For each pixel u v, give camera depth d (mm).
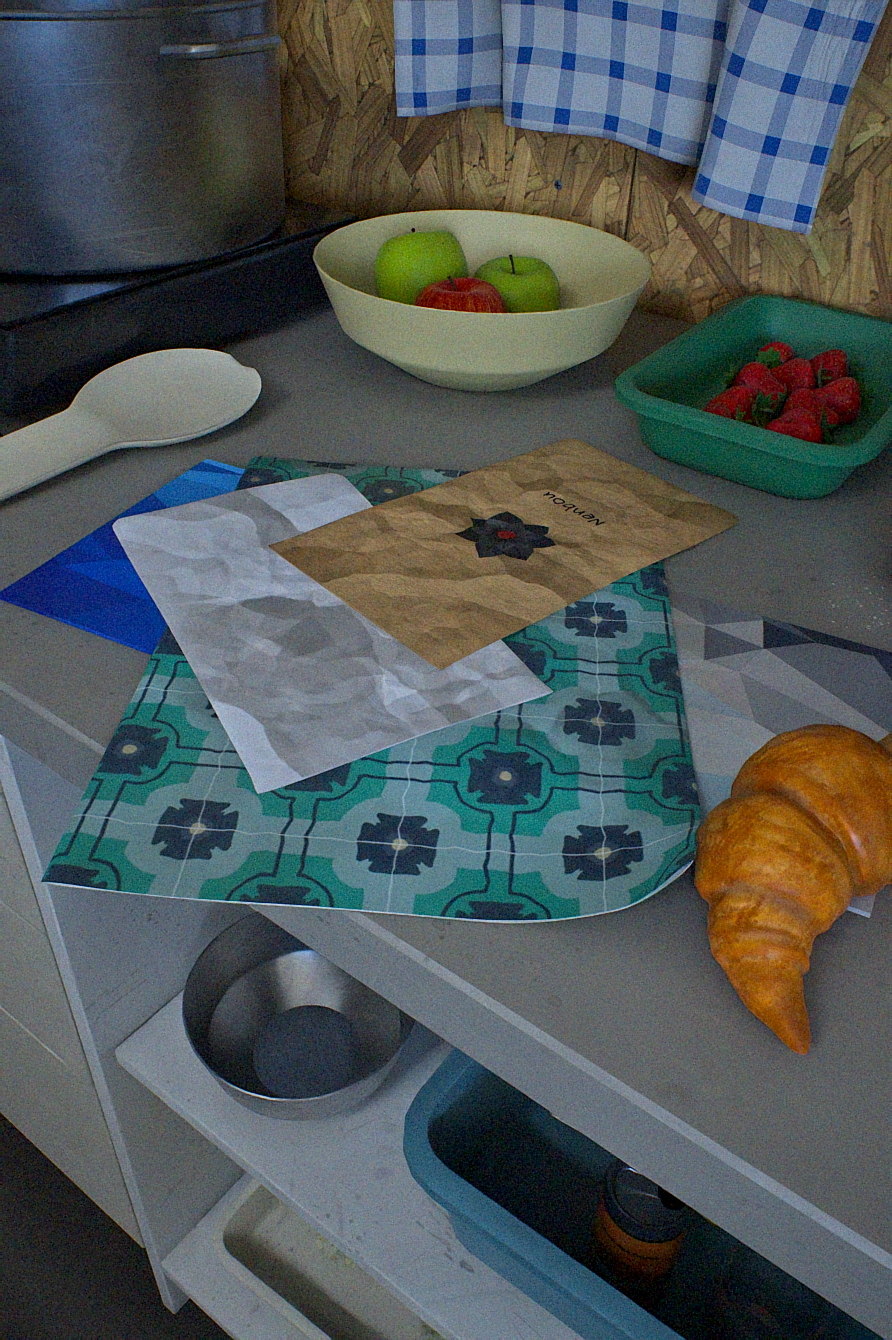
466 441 673
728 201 703
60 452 626
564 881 385
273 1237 1040
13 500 596
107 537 563
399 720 450
